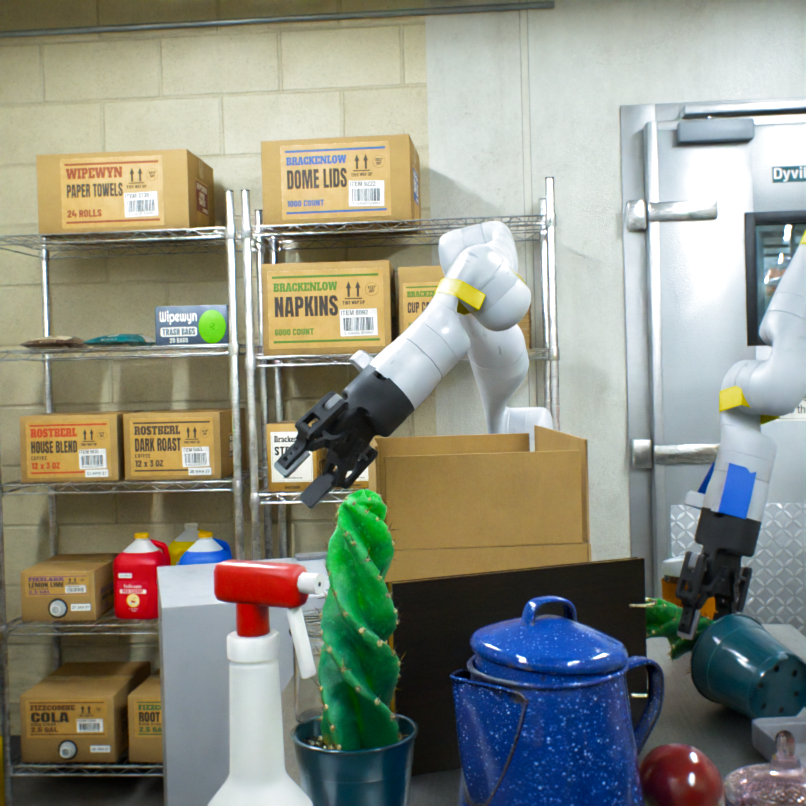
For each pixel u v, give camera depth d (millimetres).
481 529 1351
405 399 1262
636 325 3613
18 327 3796
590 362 3640
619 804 890
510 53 3640
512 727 888
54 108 3769
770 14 3569
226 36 3715
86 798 3501
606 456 3642
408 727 1006
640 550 3628
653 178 3508
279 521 3681
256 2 3705
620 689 913
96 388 3778
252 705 797
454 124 3659
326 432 1241
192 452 3344
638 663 983
